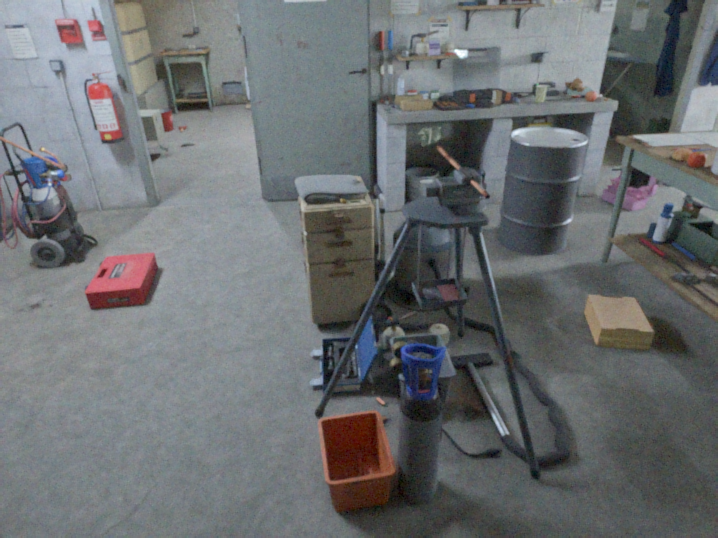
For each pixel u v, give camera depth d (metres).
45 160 3.139
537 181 3.117
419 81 4.095
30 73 3.681
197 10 7.312
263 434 2.064
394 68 4.021
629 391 2.225
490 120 3.870
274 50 3.739
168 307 2.912
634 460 1.906
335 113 3.994
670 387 2.241
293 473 1.894
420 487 1.721
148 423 2.132
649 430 2.031
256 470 1.910
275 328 2.705
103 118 3.731
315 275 2.513
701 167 2.400
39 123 3.855
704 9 4.257
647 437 2.000
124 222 4.008
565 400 2.188
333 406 2.191
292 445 2.010
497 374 2.344
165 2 7.210
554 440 1.999
